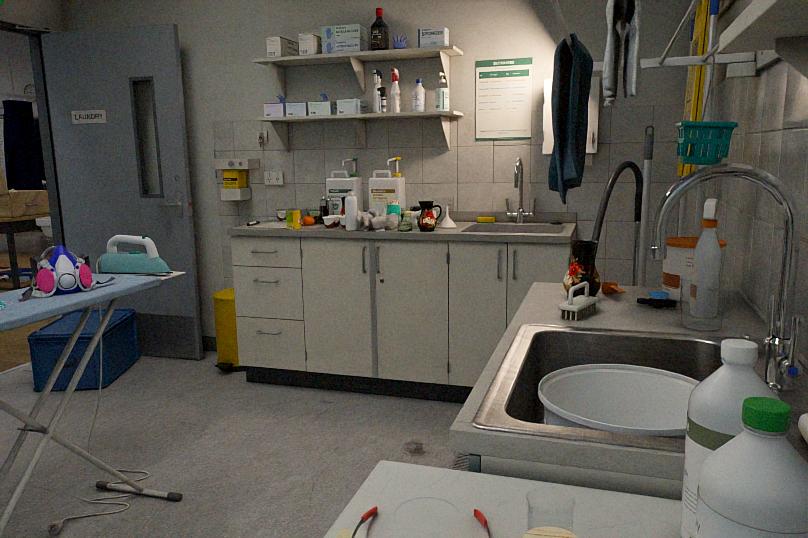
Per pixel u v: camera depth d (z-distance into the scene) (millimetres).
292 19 3745
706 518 513
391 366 3348
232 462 2744
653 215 3345
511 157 3509
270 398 3455
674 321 1457
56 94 4078
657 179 3309
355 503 815
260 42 3829
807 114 1198
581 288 1655
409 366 3317
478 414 949
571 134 1313
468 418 945
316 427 3078
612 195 3388
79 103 4038
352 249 3298
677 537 734
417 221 3216
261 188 3999
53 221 4320
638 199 3302
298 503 2412
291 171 3917
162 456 2813
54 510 2404
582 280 1652
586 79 1394
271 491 2502
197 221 4179
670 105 3232
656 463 831
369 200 3619
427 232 3166
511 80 3434
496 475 880
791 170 1285
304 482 2565
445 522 770
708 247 1457
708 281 1461
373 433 3000
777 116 1411
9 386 3722
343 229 3353
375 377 3387
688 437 681
